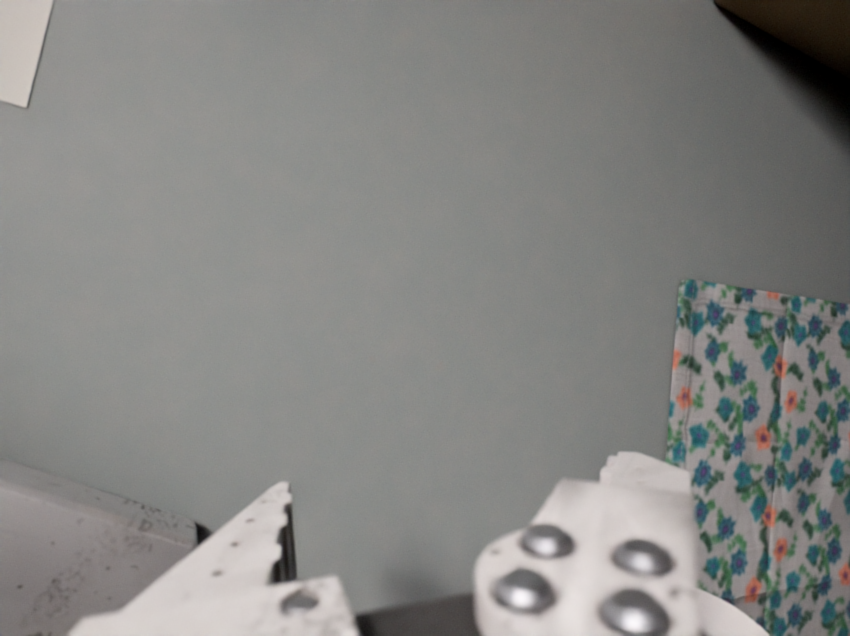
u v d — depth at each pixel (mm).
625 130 222
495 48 198
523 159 203
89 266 148
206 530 161
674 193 234
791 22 244
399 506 185
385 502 183
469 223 194
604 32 218
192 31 158
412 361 186
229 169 162
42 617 130
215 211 161
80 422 148
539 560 59
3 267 140
